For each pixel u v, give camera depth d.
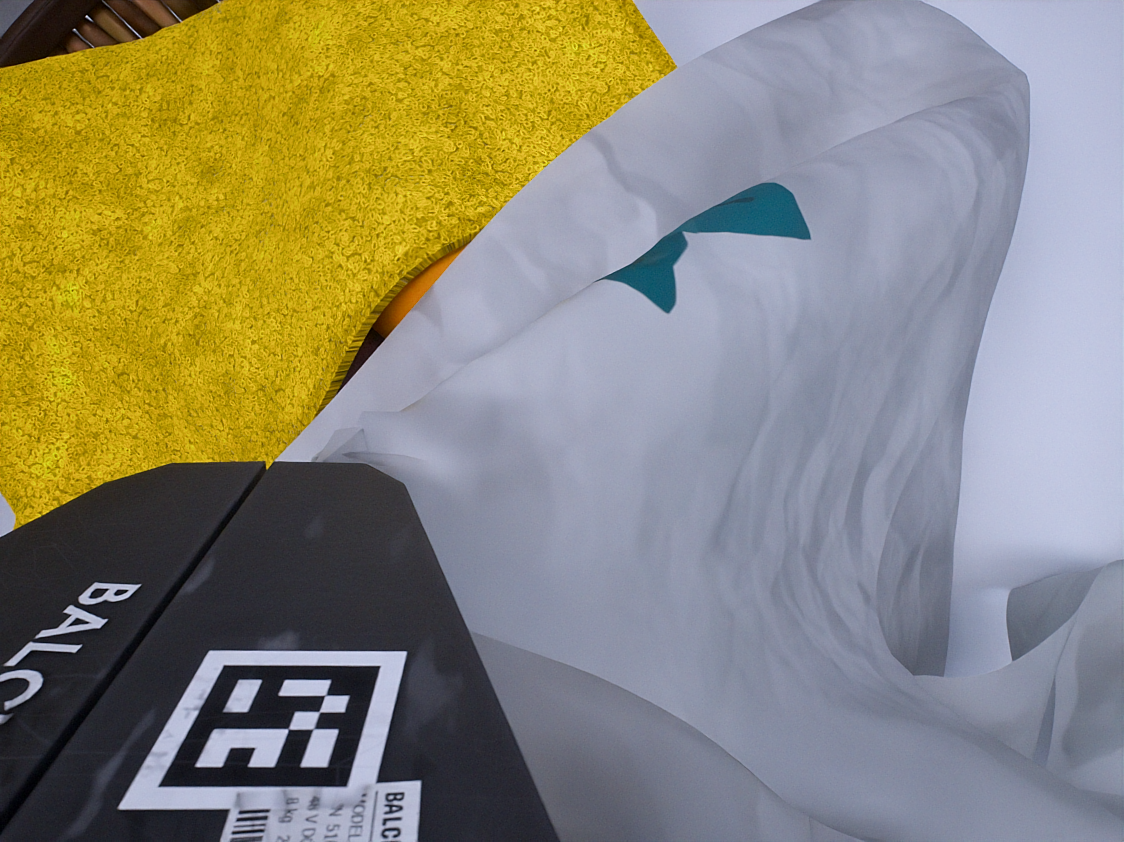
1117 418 0.271
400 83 0.238
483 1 0.250
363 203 0.223
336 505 0.084
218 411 0.262
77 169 0.289
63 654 0.063
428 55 0.242
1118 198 0.276
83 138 0.293
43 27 0.344
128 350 0.276
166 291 0.271
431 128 0.230
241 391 0.255
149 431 0.283
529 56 0.243
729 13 0.332
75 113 0.295
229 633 0.065
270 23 0.270
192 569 0.075
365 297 0.221
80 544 0.078
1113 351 0.273
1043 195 0.284
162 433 0.281
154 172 0.286
